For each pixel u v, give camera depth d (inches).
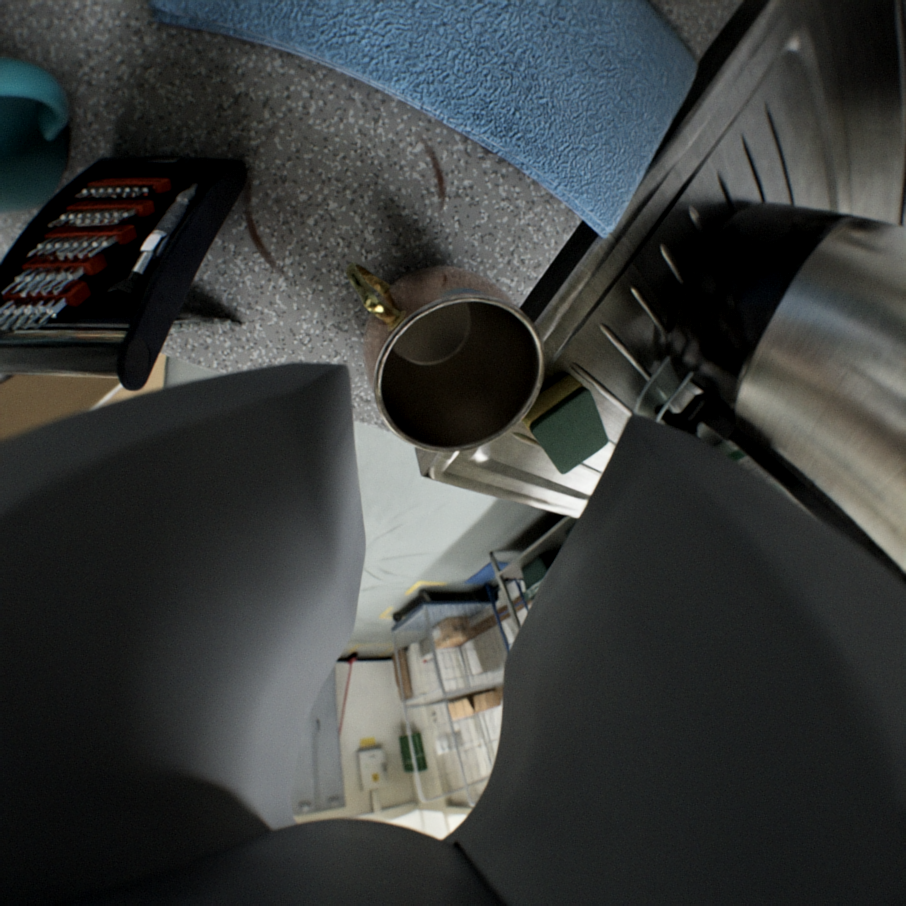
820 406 5.20
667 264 8.52
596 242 7.52
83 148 3.21
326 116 4.51
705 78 4.69
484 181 6.05
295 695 1.97
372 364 5.33
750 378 7.20
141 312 2.90
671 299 9.48
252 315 6.85
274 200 5.35
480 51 3.91
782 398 6.29
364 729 121.40
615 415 12.87
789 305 5.54
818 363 5.05
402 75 4.03
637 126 5.12
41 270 2.59
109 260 3.28
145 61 2.71
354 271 4.78
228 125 4.09
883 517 3.94
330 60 3.59
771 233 5.91
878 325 3.60
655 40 3.71
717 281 7.53
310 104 4.28
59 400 19.34
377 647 142.21
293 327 7.34
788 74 4.11
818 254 4.74
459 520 77.68
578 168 5.76
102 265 3.16
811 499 6.46
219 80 3.46
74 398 20.63
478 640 112.89
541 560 82.22
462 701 80.85
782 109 4.93
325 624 2.24
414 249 6.83
